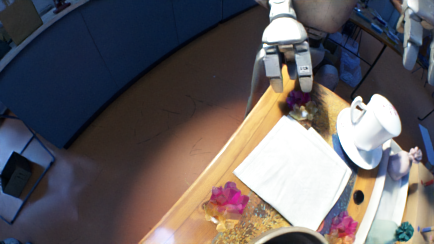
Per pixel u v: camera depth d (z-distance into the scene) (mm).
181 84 1405
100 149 1110
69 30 682
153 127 1196
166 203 921
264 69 539
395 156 210
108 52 1024
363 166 226
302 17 359
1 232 565
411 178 192
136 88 1410
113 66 1131
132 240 789
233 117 1218
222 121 1204
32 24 463
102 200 913
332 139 279
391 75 1573
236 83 1392
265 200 228
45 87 723
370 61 1703
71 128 1049
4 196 785
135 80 1439
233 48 1663
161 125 1203
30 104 664
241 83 1391
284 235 143
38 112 740
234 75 1443
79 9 655
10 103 525
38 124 768
